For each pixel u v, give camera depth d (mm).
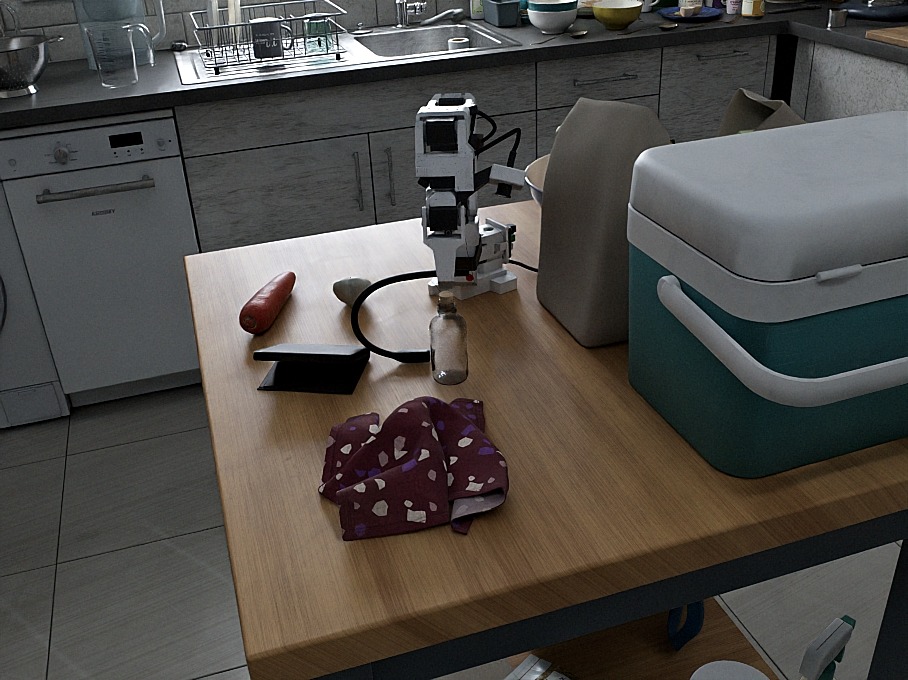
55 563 2082
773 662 1734
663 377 874
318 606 696
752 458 792
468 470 807
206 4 2741
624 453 850
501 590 703
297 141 2437
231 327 1117
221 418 937
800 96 2757
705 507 776
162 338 2556
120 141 2281
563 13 2593
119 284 2449
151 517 2213
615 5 2732
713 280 748
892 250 725
